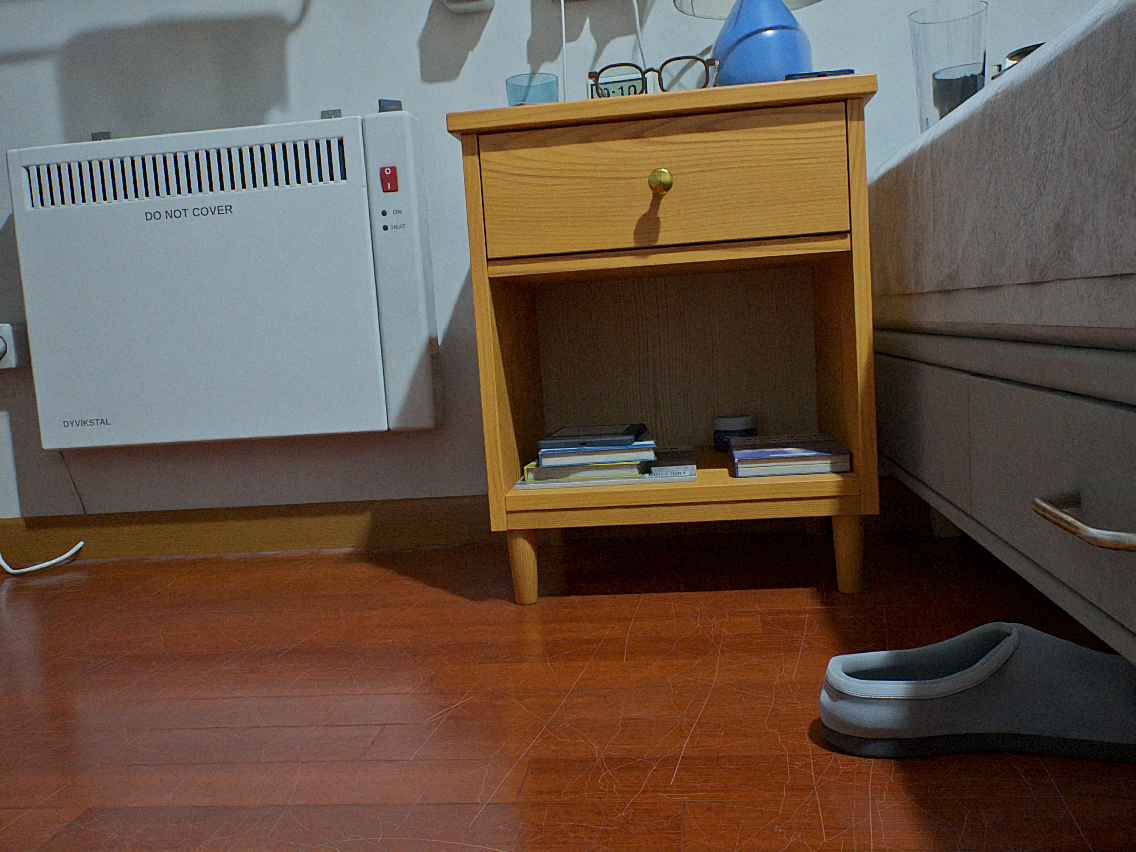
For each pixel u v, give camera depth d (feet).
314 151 4.627
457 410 4.992
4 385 5.247
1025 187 2.312
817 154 3.484
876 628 3.279
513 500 3.756
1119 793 2.111
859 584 3.692
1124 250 1.810
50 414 4.912
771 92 3.438
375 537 5.063
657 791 2.260
